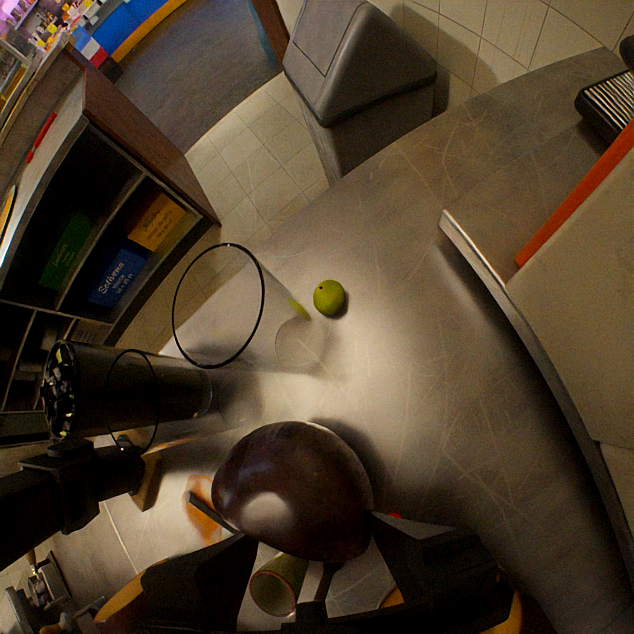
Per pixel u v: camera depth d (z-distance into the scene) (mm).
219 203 1348
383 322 250
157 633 77
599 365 125
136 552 312
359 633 70
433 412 239
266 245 277
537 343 183
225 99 1404
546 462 216
